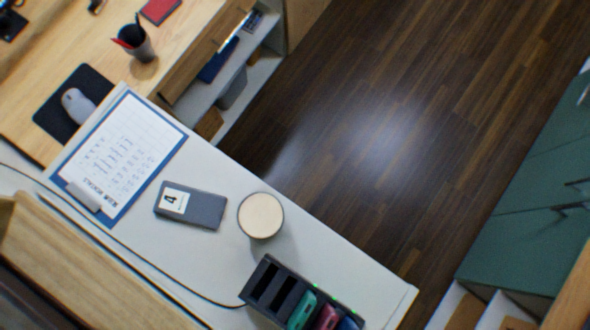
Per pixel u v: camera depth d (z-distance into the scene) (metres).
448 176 1.897
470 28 2.052
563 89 1.984
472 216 1.858
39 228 0.694
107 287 0.674
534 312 1.304
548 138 1.706
